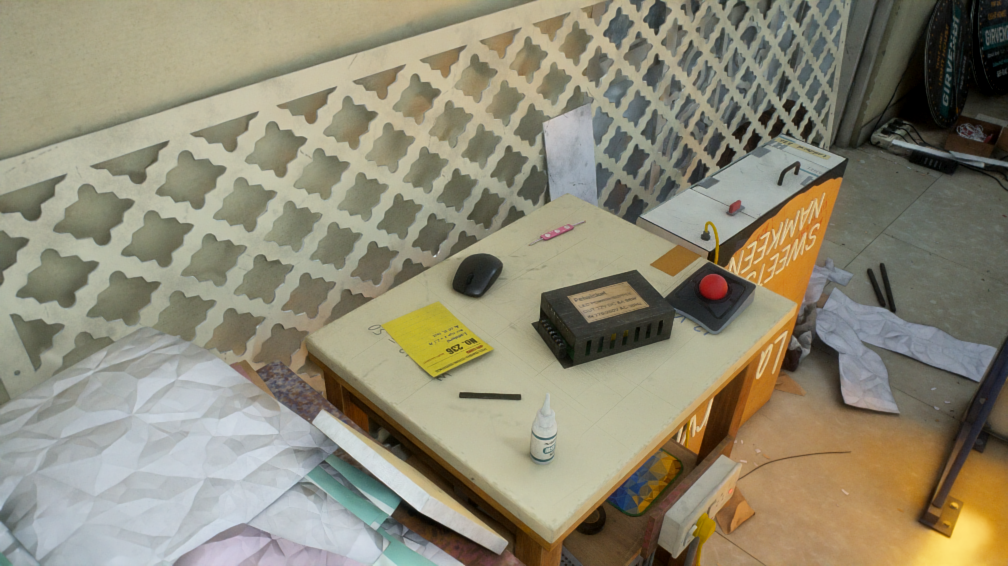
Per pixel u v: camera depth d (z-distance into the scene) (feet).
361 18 4.128
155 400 2.862
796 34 7.404
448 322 4.017
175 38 3.445
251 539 2.423
